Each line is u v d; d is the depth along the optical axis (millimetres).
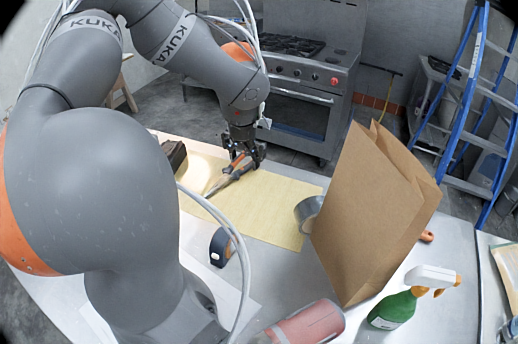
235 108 633
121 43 319
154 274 274
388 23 2361
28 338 996
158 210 235
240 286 565
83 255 190
